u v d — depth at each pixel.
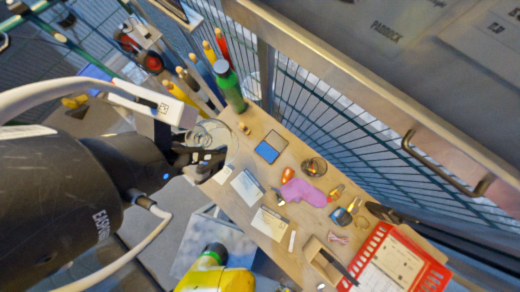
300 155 0.583
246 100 0.637
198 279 0.461
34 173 0.063
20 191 0.059
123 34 1.455
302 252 0.523
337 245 0.520
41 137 0.073
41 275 0.068
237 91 0.469
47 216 0.063
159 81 1.580
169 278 1.241
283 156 0.586
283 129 0.605
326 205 0.545
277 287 1.154
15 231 0.056
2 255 0.054
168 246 1.286
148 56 1.391
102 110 1.560
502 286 0.461
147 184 0.120
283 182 0.529
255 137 0.606
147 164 0.119
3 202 0.055
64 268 0.093
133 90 0.124
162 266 1.261
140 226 1.329
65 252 0.072
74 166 0.075
